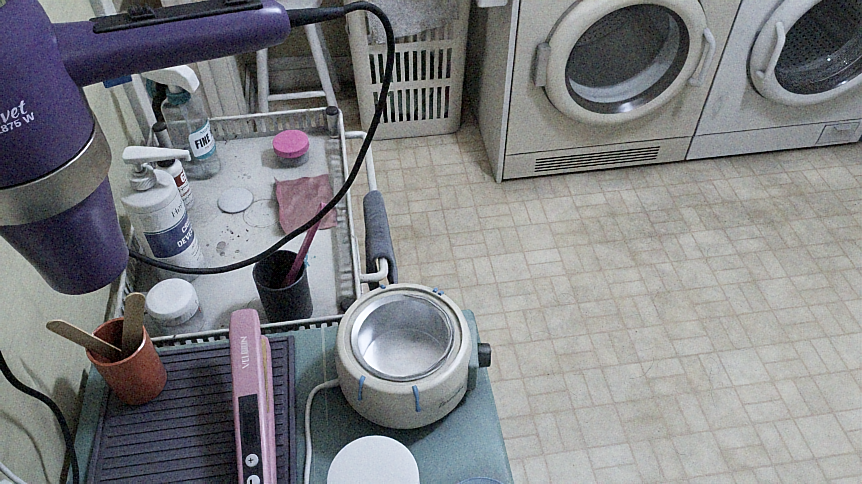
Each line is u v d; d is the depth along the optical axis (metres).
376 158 2.272
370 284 1.011
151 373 0.732
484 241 2.023
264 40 0.473
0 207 0.427
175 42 0.444
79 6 0.928
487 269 1.951
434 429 0.738
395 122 2.279
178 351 0.798
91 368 0.791
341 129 1.106
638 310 1.853
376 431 0.737
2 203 0.425
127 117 1.076
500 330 1.811
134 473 0.701
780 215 2.089
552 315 1.843
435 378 0.682
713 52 1.812
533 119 2.013
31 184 0.422
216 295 0.942
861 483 1.532
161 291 0.869
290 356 0.792
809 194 2.149
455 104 2.260
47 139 0.414
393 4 1.931
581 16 1.736
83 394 0.803
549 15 1.767
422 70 2.279
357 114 2.429
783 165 2.240
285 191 1.077
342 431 0.737
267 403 0.737
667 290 1.898
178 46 0.446
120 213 0.995
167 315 0.852
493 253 1.991
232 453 0.717
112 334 0.734
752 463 1.565
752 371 1.725
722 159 2.261
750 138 2.206
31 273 0.711
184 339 0.847
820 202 2.125
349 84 2.550
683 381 1.707
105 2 0.983
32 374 0.690
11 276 0.670
